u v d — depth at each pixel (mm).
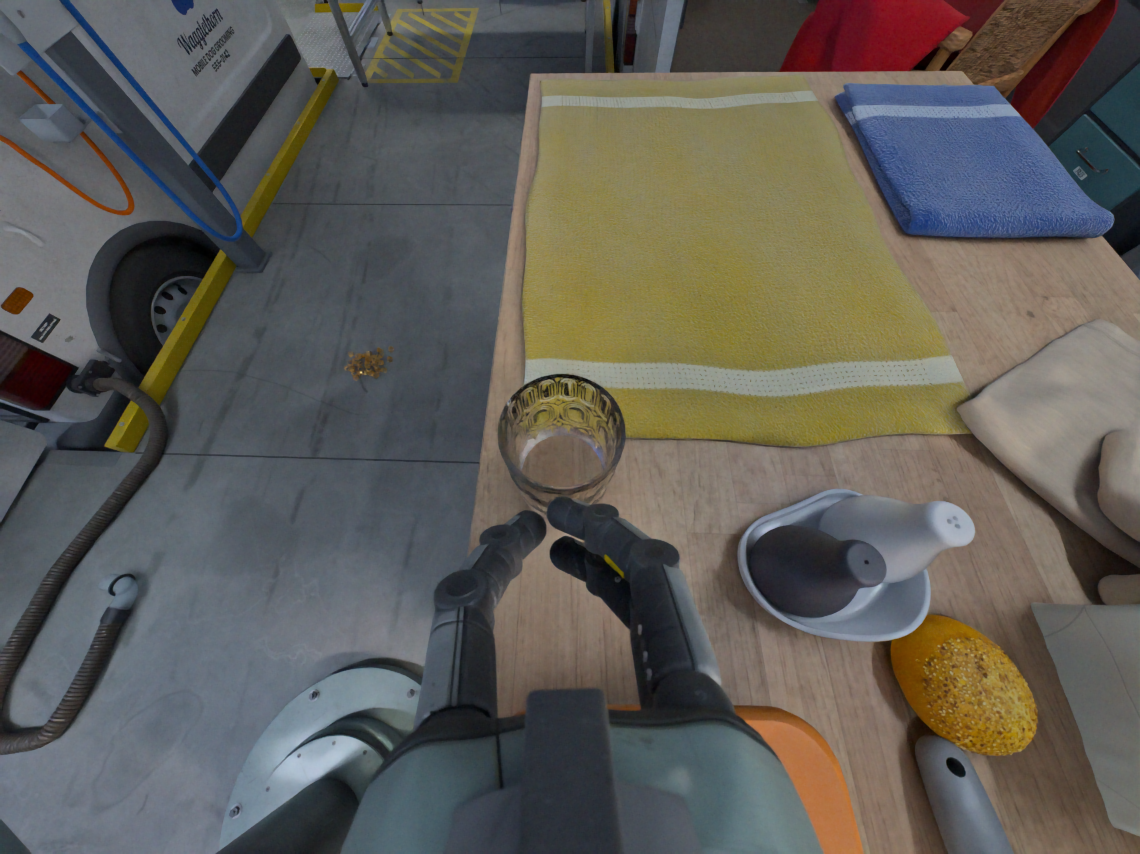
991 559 289
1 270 1141
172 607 1068
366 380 1383
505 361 376
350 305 1540
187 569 1111
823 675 259
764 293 403
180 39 1538
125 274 1472
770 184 481
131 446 1267
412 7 2768
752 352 370
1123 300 394
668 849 56
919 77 592
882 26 1125
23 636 1016
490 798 63
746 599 280
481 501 316
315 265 1642
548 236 446
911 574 244
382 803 71
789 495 313
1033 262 419
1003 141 483
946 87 536
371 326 1491
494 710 102
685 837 58
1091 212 414
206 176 1639
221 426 1313
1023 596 278
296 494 1203
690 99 570
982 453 325
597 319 392
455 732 79
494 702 104
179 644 1028
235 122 1772
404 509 1175
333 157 1983
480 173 1900
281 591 1081
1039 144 475
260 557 1122
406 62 2411
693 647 98
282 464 1248
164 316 1641
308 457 1255
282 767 802
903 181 455
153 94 1445
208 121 1656
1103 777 231
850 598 230
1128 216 1344
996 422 310
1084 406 318
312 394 1361
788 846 63
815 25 1292
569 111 562
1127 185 1299
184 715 959
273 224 1764
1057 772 235
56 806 889
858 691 255
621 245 438
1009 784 233
